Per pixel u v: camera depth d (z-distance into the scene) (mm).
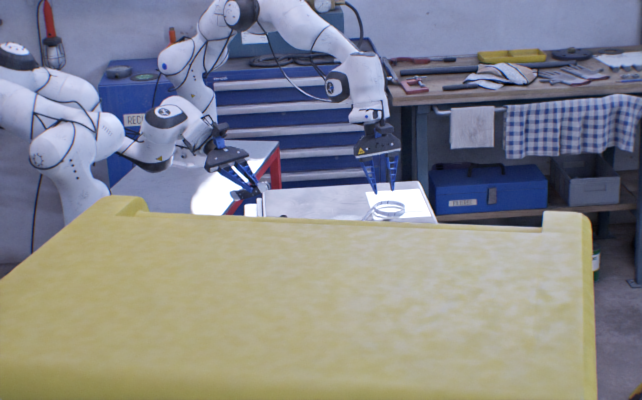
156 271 1532
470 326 1335
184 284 1486
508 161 4902
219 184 3236
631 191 4509
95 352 1304
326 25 2980
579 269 1490
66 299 1452
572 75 4225
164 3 4533
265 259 1560
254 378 1232
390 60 4498
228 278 1500
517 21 4674
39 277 1526
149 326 1366
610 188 4345
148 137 2783
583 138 4080
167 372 1252
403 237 1622
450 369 1234
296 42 2972
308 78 4064
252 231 1668
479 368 1234
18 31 4528
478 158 4885
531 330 1319
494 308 1381
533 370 1225
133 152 2838
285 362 1263
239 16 3019
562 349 1270
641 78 4143
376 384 1208
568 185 4352
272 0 2997
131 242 1641
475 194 4318
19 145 4703
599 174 4588
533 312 1366
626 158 4940
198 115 2843
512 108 3998
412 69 4312
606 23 4707
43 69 2779
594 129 4046
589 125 4052
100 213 1768
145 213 1847
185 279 1502
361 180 4242
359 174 4196
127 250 1611
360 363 1255
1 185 4761
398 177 4889
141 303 1432
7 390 1263
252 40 4264
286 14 2962
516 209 4355
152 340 1329
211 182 3256
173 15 4553
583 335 1306
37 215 4823
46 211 4820
